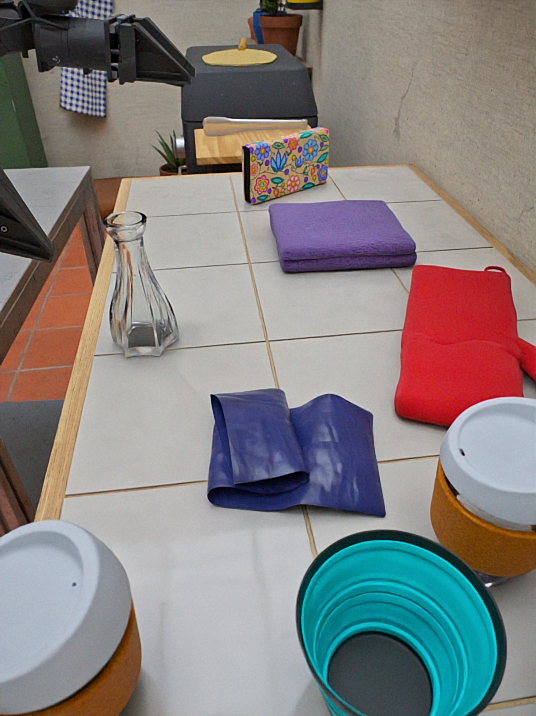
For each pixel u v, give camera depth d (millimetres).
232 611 368
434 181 1068
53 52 704
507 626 357
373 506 426
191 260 789
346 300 695
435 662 323
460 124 941
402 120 1203
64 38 694
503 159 818
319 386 558
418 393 508
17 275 714
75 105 2754
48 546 278
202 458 480
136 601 374
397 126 1237
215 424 497
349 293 709
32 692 225
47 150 3019
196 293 713
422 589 321
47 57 711
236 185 1043
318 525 423
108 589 251
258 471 422
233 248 820
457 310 613
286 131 1347
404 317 662
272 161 938
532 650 344
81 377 576
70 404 542
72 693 236
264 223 895
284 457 433
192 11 2709
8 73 2515
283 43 2053
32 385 1754
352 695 323
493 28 809
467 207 944
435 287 659
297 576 388
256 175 931
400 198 982
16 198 506
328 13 1741
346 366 585
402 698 321
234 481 416
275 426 458
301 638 265
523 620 360
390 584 330
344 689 326
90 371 585
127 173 3156
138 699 324
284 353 604
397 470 467
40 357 1876
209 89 1341
